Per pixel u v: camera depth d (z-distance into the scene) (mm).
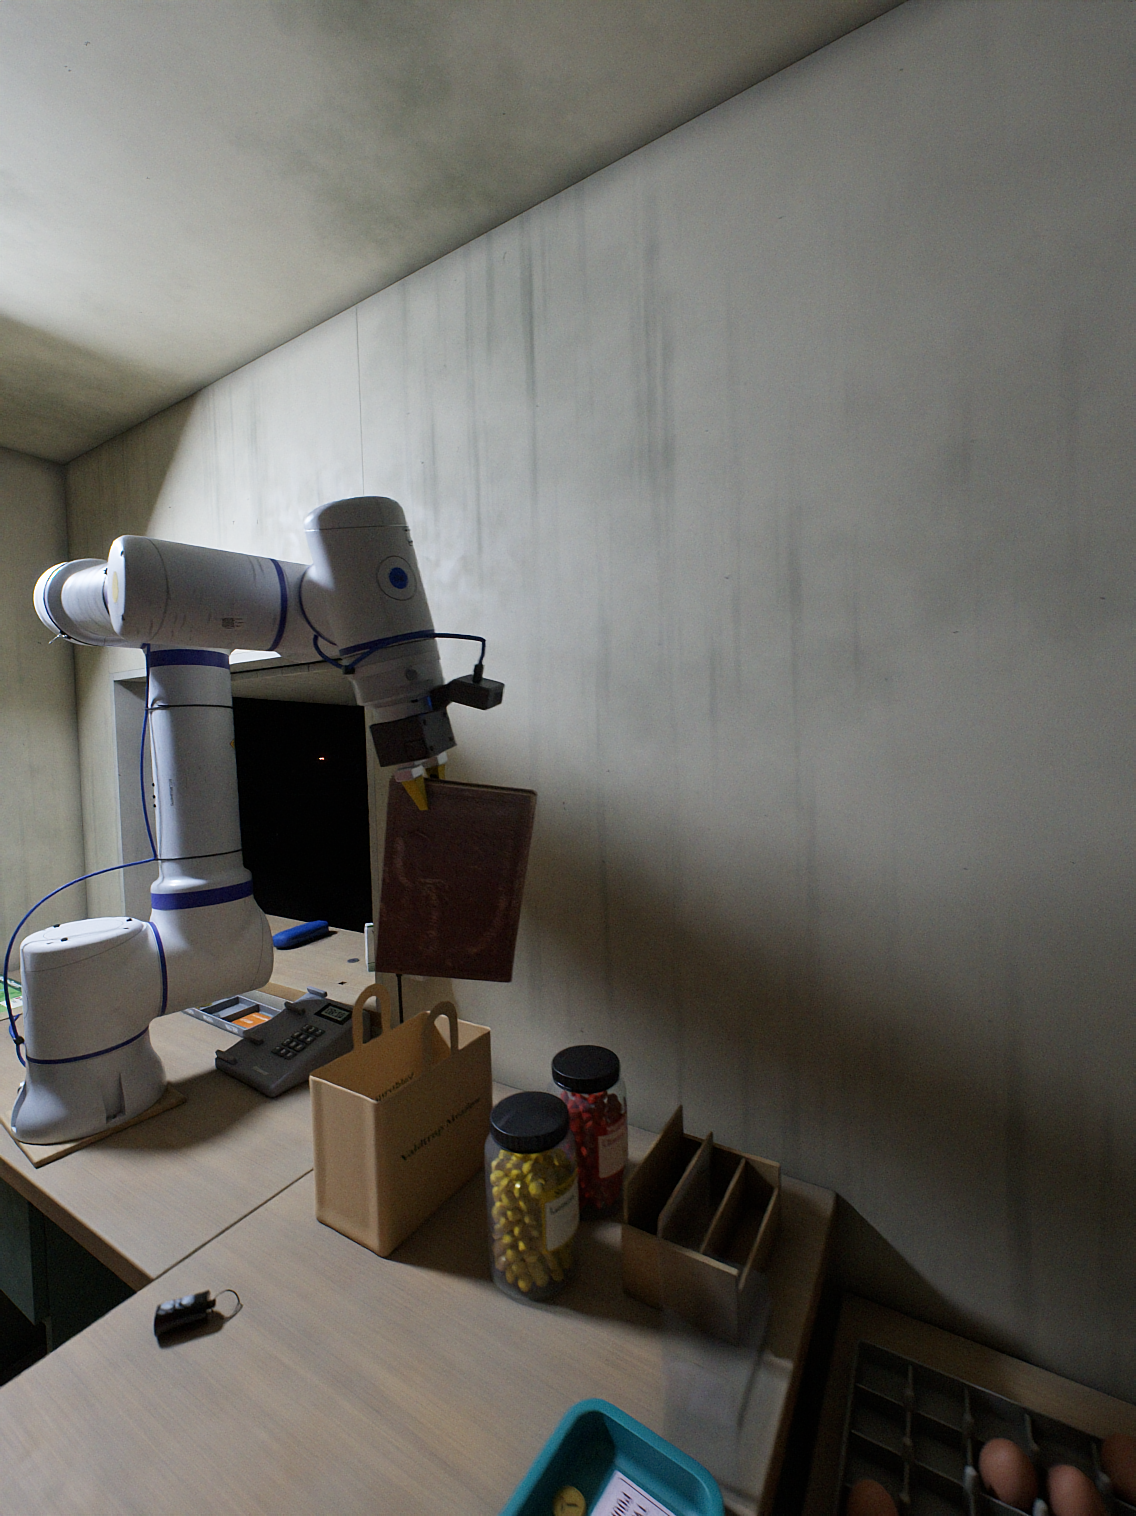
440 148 868
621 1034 949
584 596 950
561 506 964
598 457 928
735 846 848
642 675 907
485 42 738
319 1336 623
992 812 699
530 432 987
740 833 844
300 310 1184
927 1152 746
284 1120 982
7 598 1687
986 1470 568
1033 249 659
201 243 1020
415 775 654
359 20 712
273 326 1227
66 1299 938
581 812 969
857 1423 637
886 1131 767
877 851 759
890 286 727
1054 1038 679
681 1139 797
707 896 871
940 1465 600
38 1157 894
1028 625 675
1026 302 664
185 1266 712
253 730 27581
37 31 714
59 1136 924
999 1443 570
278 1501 488
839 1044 791
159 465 1538
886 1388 671
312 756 24549
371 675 626
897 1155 762
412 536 1123
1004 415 678
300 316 1201
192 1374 589
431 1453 518
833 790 782
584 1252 715
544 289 963
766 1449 514
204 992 1071
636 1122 943
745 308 812
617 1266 695
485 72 771
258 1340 621
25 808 1717
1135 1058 645
